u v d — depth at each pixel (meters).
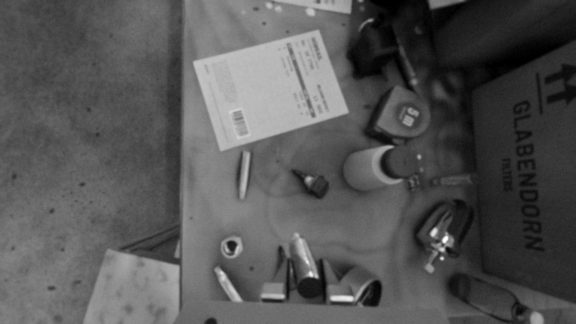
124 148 1.187
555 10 0.284
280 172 0.366
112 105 1.208
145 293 0.499
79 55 1.225
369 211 0.369
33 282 1.086
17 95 1.178
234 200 0.356
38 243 1.106
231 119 0.369
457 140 0.395
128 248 0.540
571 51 0.277
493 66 0.417
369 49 0.341
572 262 0.268
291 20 0.398
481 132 0.385
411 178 0.375
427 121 0.355
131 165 1.180
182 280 0.337
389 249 0.365
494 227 0.357
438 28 0.401
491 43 0.343
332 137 0.379
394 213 0.372
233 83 0.376
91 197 1.148
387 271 0.361
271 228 0.355
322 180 0.336
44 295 1.083
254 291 0.343
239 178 0.342
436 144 0.391
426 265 0.326
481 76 0.413
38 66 1.202
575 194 0.268
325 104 0.384
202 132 0.364
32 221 1.115
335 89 0.388
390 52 0.342
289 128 0.374
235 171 0.361
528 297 0.373
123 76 1.230
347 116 0.385
